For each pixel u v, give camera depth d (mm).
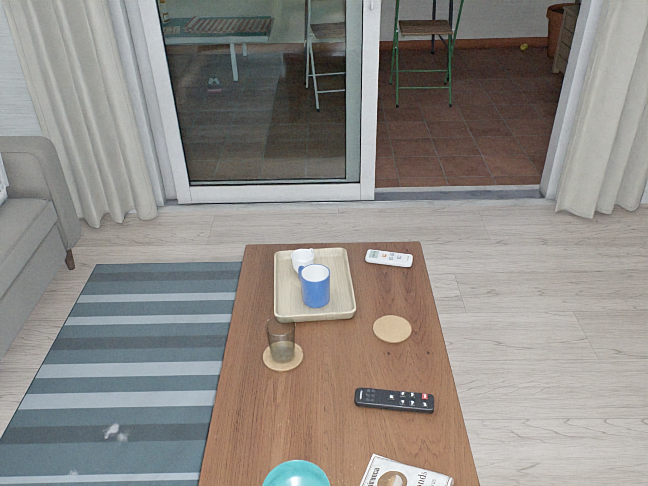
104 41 2231
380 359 1410
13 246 1871
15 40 2246
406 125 3626
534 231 2615
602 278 2326
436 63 4623
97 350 2043
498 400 1831
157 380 1922
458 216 2733
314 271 1583
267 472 1164
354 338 1472
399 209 2797
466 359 1978
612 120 2382
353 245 1814
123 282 2360
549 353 1994
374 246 1807
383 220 2718
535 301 2219
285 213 2788
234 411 1290
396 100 3881
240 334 1493
